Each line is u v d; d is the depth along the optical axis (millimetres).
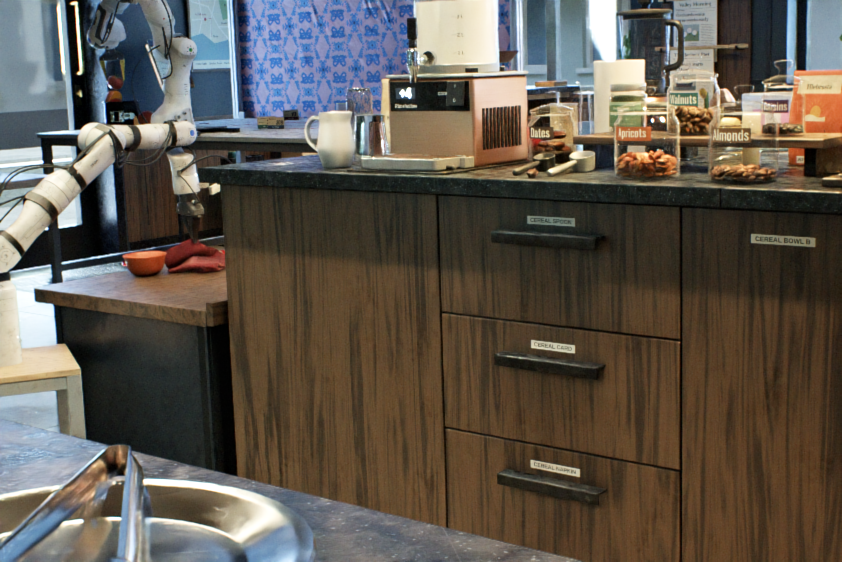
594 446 2570
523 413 2665
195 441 3311
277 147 5196
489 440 2730
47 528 649
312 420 3047
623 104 2693
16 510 696
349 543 659
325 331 2977
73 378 3265
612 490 2559
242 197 3078
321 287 2963
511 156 2917
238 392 3191
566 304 2559
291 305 3032
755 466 2360
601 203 2476
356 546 655
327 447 3030
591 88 8768
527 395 2652
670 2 8136
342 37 6606
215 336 3235
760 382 2329
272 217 3026
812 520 2308
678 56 3193
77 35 7722
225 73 8397
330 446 3023
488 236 2651
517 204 2595
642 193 2384
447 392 2781
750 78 7894
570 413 2593
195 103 8218
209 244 7018
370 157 2849
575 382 2574
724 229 2327
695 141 2554
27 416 4372
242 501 690
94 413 3556
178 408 3332
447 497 2827
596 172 2653
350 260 2896
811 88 2629
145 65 7882
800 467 2307
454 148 2839
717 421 2394
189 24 8104
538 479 2639
